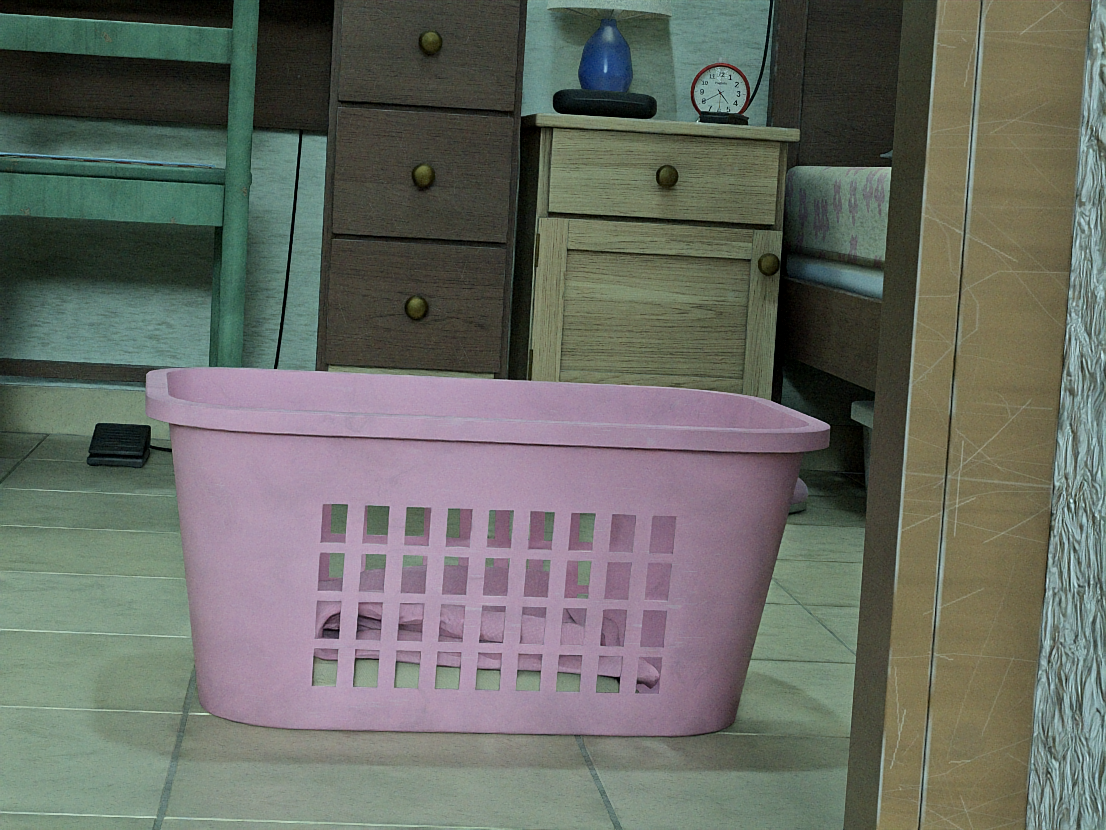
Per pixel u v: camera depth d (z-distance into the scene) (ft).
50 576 8.735
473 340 11.718
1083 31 2.099
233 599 6.520
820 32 13.059
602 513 6.567
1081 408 2.078
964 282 2.114
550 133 11.949
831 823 5.954
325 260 11.676
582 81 12.632
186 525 6.586
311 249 13.072
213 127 12.955
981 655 2.150
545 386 7.652
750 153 11.987
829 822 5.963
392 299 11.661
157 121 12.924
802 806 6.103
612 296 12.024
